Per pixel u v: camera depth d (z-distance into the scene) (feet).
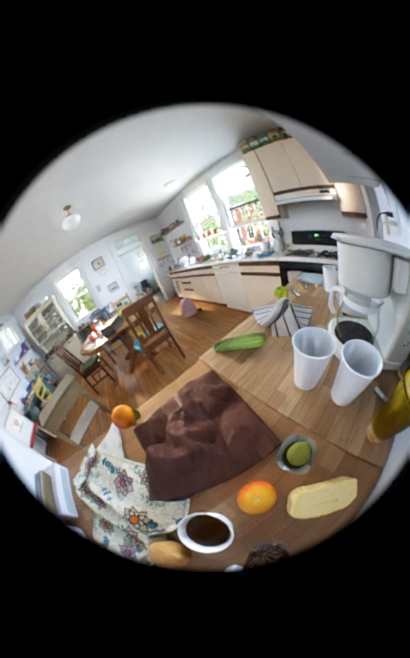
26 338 6.484
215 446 0.787
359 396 0.618
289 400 0.887
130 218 8.457
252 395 1.046
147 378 6.228
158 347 8.081
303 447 0.530
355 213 1.737
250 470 0.609
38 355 7.736
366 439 0.376
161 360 6.996
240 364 1.330
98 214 5.049
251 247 7.072
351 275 0.577
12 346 4.312
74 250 7.343
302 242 4.539
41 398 4.076
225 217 6.851
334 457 0.437
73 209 3.004
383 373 0.583
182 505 0.481
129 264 18.330
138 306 4.472
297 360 0.795
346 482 0.220
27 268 3.486
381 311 0.613
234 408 0.992
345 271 0.620
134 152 1.732
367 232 2.029
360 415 0.521
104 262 10.228
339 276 0.724
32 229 1.698
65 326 9.096
